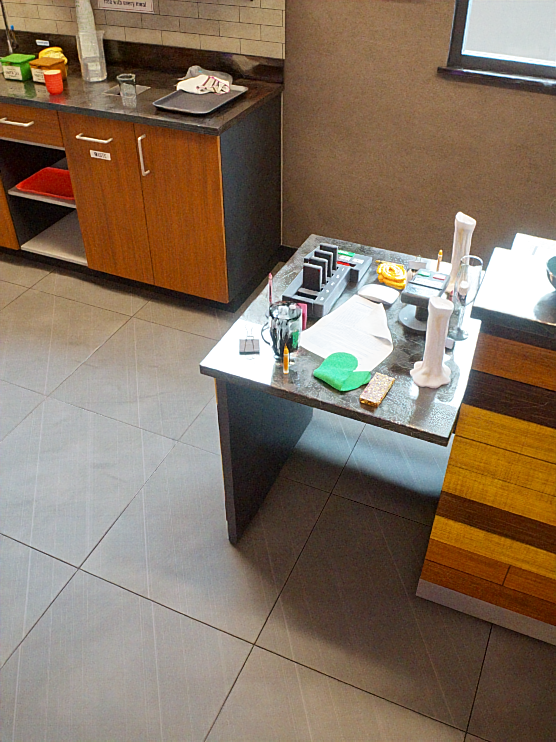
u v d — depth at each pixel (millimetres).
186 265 2968
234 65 2944
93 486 2325
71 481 2342
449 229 3005
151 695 1767
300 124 3001
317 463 2411
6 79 2988
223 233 2786
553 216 2775
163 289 3225
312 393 1556
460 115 2691
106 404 2649
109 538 2159
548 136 2598
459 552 1793
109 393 2699
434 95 2687
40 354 2892
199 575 2055
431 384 1568
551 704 1743
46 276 3381
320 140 3008
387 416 1497
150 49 3063
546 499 1552
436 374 1574
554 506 1555
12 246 3378
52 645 1873
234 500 2006
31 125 2859
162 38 3016
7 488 2315
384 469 2388
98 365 2835
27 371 2804
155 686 1786
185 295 3189
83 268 3371
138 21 3014
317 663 1838
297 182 3183
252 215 2997
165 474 2370
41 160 3350
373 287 1859
